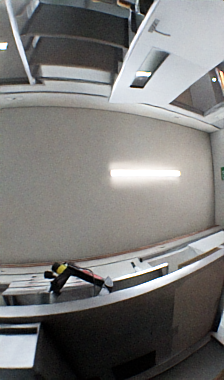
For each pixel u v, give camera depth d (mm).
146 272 919
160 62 963
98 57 696
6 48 1094
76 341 267
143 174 2155
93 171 1878
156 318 392
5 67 1171
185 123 2519
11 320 172
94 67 690
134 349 351
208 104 2386
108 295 314
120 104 1824
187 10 434
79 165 1793
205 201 2860
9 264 1303
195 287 473
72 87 1306
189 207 2643
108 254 1872
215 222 2991
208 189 2909
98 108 1868
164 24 548
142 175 2205
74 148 1759
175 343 444
